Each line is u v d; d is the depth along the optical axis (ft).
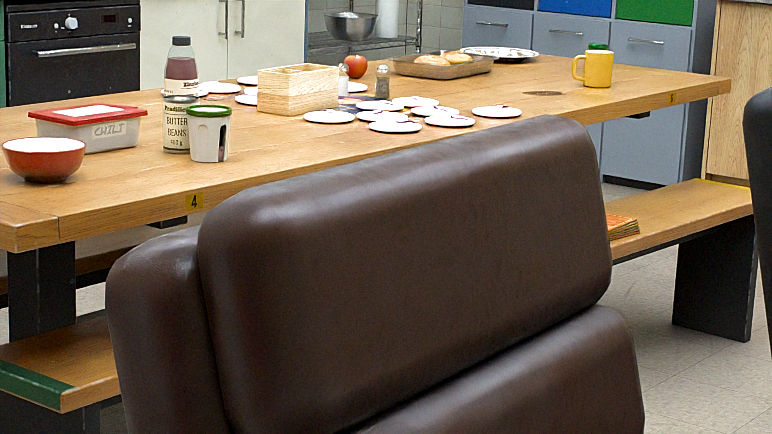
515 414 4.400
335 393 3.735
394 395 3.994
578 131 5.032
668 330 14.358
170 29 17.728
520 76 13.849
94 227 7.943
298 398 3.655
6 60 15.850
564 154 4.894
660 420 11.946
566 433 4.655
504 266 4.494
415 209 4.110
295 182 3.854
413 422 4.025
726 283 14.071
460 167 4.368
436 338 4.145
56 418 8.357
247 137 10.185
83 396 8.104
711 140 19.616
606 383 4.915
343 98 12.086
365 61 13.209
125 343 3.816
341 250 3.806
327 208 3.802
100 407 8.790
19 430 8.599
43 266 9.440
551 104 12.206
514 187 4.585
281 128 10.589
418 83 13.126
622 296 15.473
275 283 3.623
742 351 13.799
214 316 3.703
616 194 20.498
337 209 3.833
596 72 13.243
